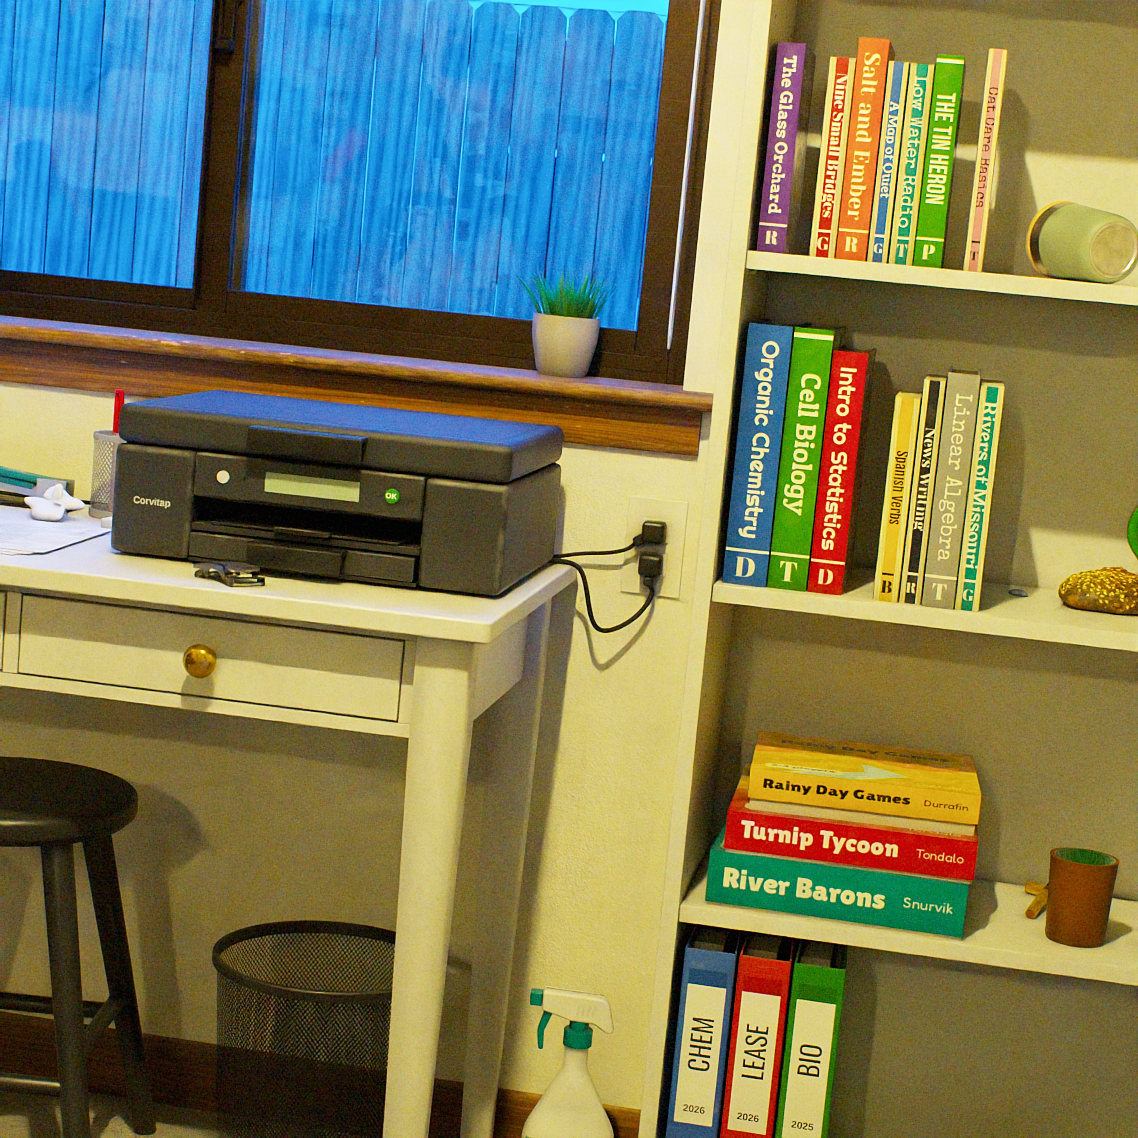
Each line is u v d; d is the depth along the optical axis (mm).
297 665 2317
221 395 2621
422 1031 2332
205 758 2854
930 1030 2705
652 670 2743
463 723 2287
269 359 2730
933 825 2435
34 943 2924
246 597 2278
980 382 2472
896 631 2655
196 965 2890
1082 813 2643
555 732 2773
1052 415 2595
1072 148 2555
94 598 2348
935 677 2653
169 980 2898
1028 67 2553
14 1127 2792
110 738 2872
